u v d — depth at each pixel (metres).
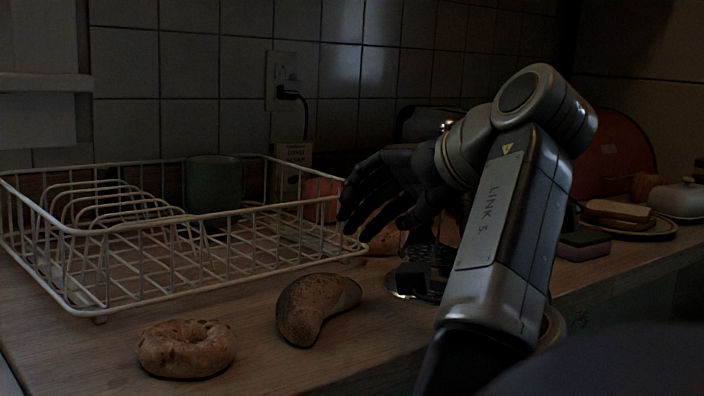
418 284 0.505
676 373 0.082
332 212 1.033
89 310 0.646
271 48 1.170
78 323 0.639
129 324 0.645
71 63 0.938
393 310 0.723
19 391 0.530
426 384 0.419
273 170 1.085
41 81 0.902
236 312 0.690
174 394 0.524
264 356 0.597
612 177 1.355
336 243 0.879
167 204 0.789
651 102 1.590
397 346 0.635
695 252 1.089
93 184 0.911
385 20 1.337
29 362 0.559
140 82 1.023
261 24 1.145
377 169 0.680
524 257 0.433
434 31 1.441
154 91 1.042
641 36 1.592
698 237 1.123
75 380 0.535
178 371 0.542
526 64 1.699
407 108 1.242
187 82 1.076
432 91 1.480
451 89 1.522
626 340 0.095
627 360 0.088
